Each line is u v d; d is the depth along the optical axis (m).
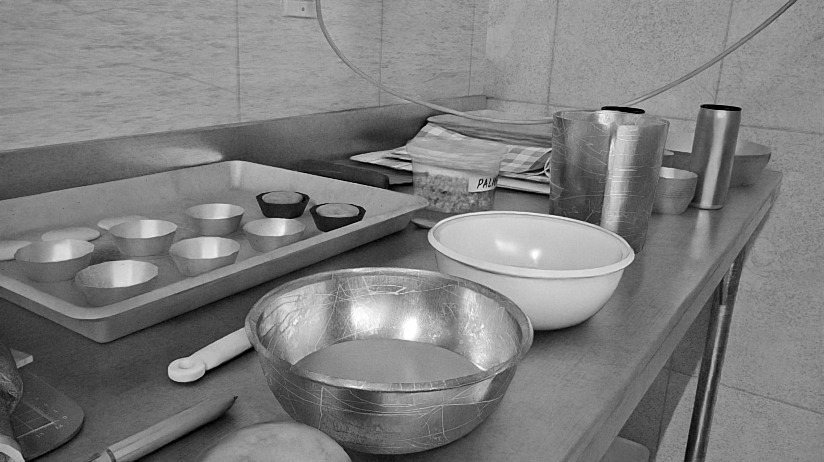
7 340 0.463
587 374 0.455
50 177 0.708
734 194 1.010
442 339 0.450
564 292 0.476
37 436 0.356
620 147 0.656
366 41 1.146
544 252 0.606
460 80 1.435
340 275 0.452
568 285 0.474
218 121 0.914
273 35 0.968
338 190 0.814
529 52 1.449
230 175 0.892
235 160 0.917
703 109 0.888
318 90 1.069
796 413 1.309
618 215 0.680
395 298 0.460
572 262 0.591
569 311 0.487
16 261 0.598
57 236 0.657
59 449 0.351
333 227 0.715
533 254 0.609
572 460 0.372
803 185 1.221
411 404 0.320
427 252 0.685
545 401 0.419
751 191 1.035
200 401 0.401
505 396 0.423
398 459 0.356
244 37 0.924
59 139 0.737
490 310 0.428
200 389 0.414
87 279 0.533
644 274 0.652
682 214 0.880
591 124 0.658
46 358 0.442
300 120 1.008
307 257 0.614
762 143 1.243
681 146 1.252
